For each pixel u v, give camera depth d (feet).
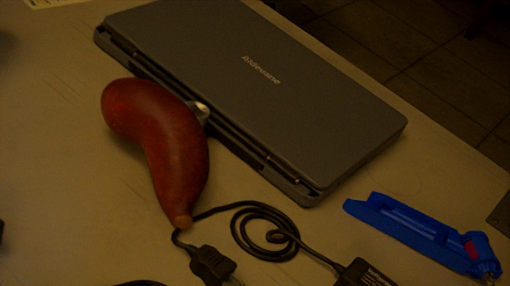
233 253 2.194
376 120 2.857
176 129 2.177
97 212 2.135
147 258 2.066
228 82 2.710
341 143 2.653
